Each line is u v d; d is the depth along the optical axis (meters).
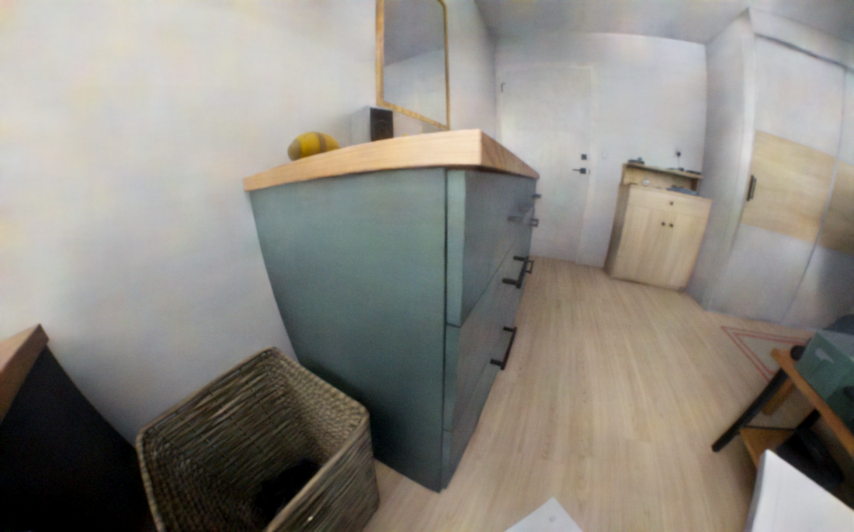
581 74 1.555
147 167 0.222
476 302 0.308
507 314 0.742
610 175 1.793
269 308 0.505
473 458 0.628
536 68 1.729
